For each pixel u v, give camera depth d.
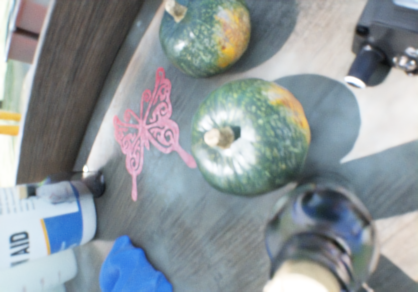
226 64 0.130
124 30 0.230
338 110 0.113
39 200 0.214
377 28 0.075
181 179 0.180
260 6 0.140
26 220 0.193
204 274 0.166
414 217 0.091
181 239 0.181
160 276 0.184
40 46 0.180
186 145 0.177
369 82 0.103
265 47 0.138
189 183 0.175
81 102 0.257
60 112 0.244
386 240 0.097
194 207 0.172
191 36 0.114
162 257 0.196
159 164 0.196
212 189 0.162
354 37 0.091
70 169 0.320
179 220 0.182
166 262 0.192
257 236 0.141
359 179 0.107
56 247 0.223
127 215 0.228
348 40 0.109
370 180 0.103
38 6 0.975
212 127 0.106
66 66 0.212
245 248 0.146
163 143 0.192
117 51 0.244
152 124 0.202
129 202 0.226
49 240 0.212
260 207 0.140
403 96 0.094
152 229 0.203
